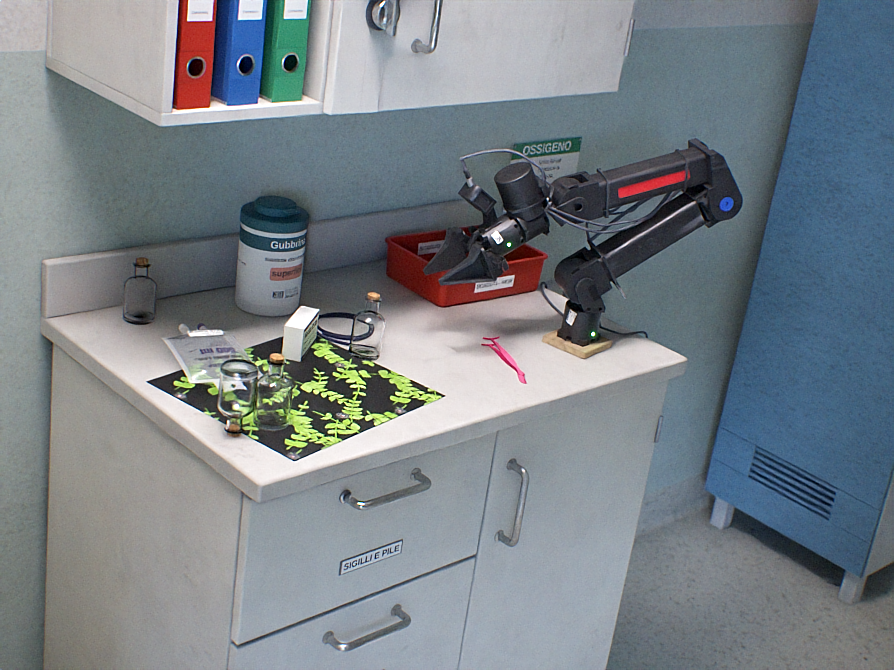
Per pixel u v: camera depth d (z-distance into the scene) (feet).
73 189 6.763
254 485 5.693
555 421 7.066
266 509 5.861
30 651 7.666
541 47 7.057
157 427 6.241
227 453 5.856
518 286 8.049
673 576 11.073
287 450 5.942
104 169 6.840
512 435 6.859
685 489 11.969
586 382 7.062
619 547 7.970
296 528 6.034
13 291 6.748
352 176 7.982
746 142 10.626
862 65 10.041
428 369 6.937
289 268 7.196
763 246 10.933
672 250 10.488
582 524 7.607
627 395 7.432
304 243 7.246
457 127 8.418
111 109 6.742
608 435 7.452
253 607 6.035
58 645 7.427
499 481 6.929
